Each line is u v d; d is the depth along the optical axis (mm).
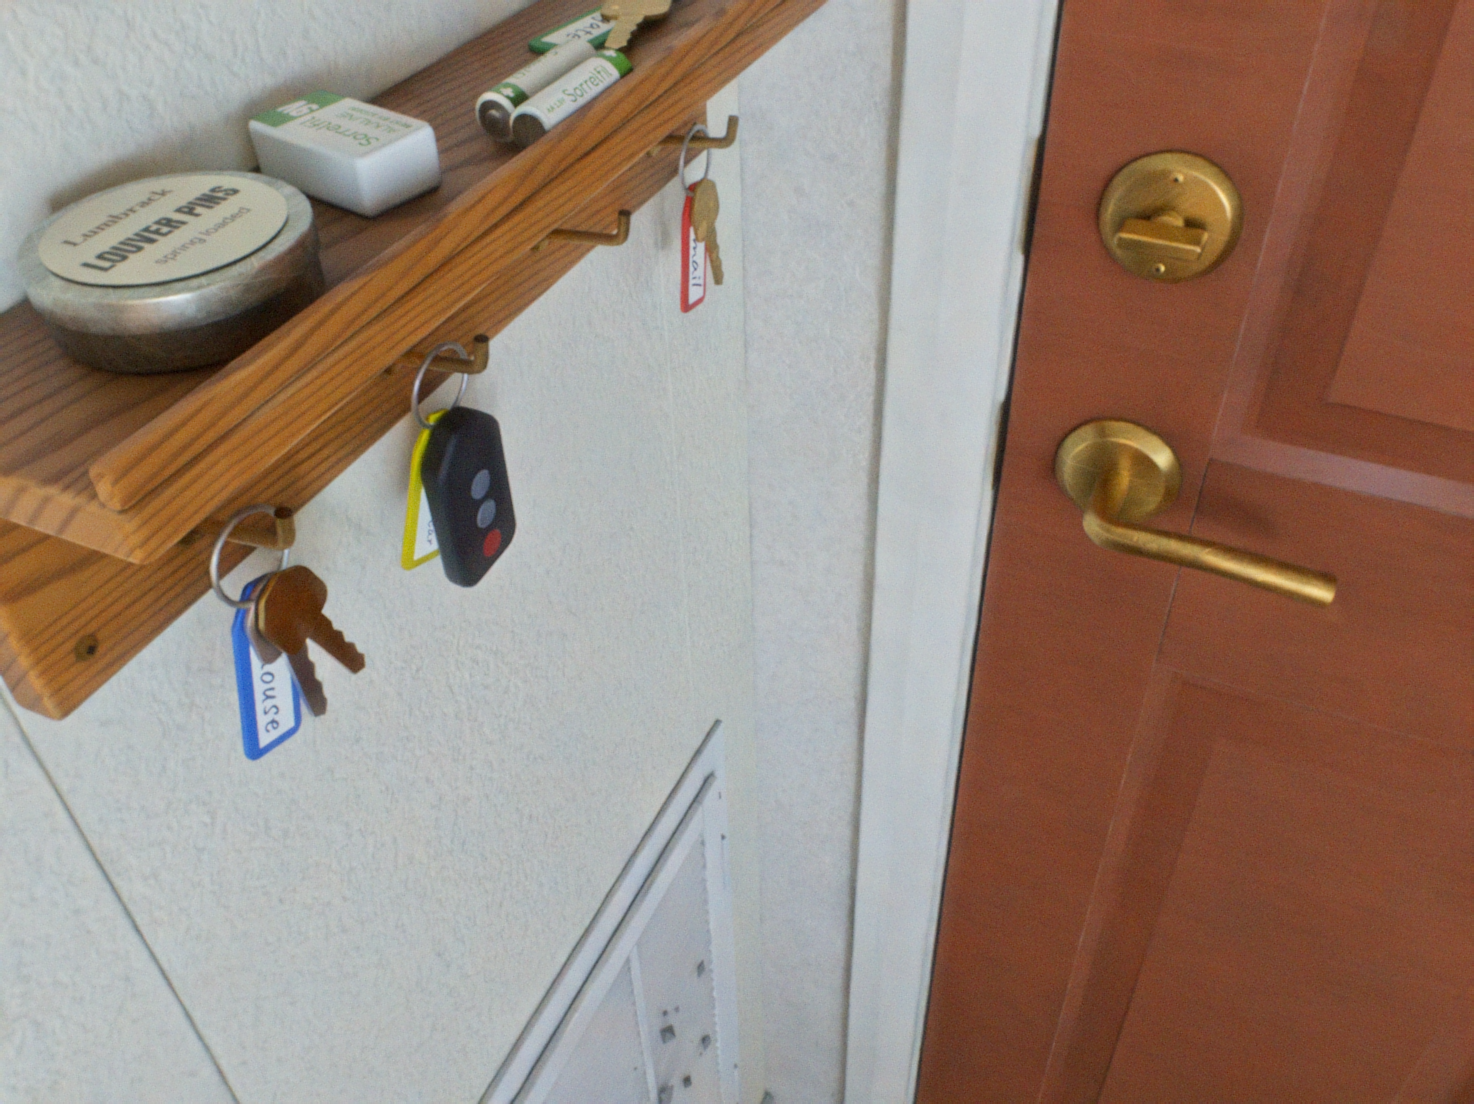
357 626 457
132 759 373
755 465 787
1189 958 905
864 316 688
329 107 340
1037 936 959
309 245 283
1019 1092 1104
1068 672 784
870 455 744
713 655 816
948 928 1000
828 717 904
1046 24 557
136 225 283
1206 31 533
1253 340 613
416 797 525
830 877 1024
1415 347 579
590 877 722
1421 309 568
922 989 1067
